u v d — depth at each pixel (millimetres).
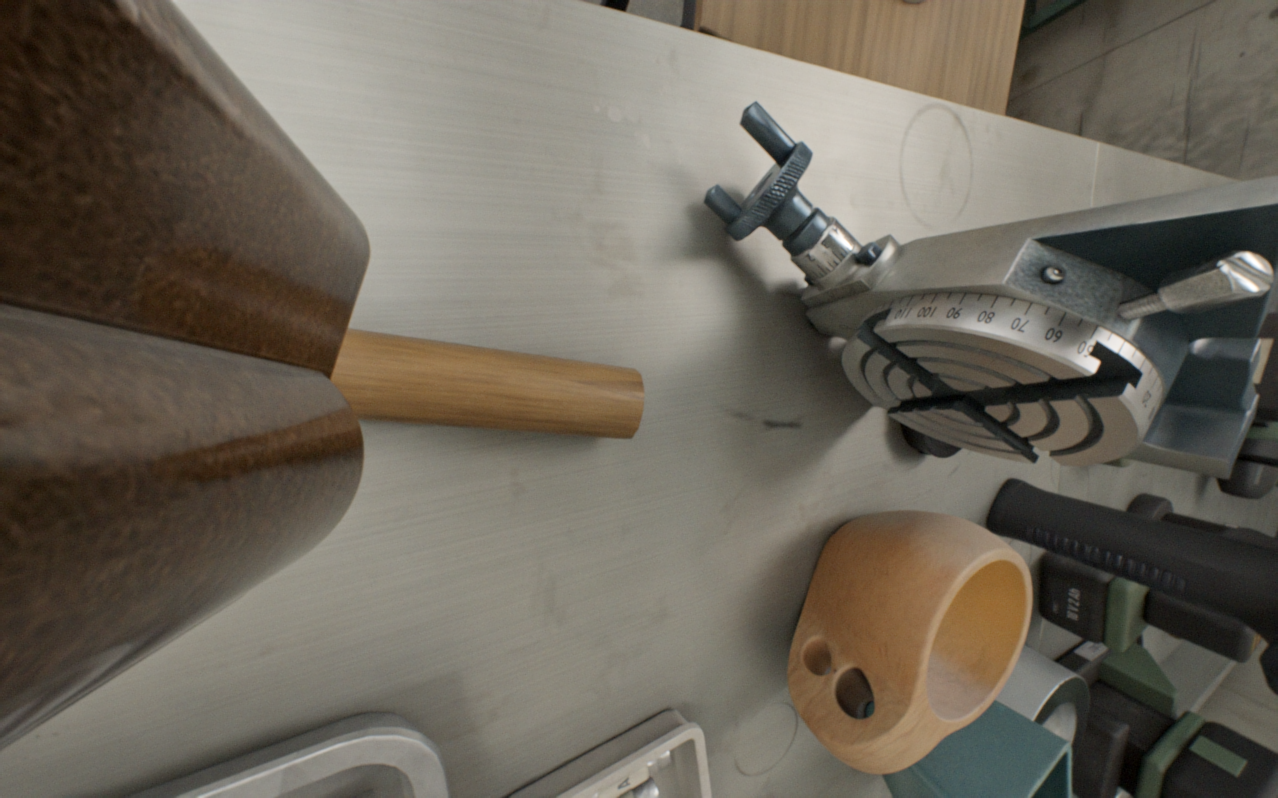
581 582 179
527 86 144
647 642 199
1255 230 90
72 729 117
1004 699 306
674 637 205
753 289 196
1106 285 114
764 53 181
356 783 149
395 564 147
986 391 160
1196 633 309
